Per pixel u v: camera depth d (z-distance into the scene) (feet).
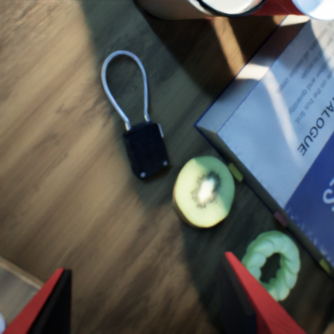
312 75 1.196
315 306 1.387
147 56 1.053
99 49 0.984
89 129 0.969
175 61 1.098
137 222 1.034
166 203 1.079
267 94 1.100
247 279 0.288
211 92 1.161
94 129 0.975
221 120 1.051
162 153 1.020
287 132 1.139
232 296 0.289
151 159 1.002
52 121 0.923
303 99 1.175
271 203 1.193
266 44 1.249
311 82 1.193
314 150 1.198
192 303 1.120
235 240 1.203
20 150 0.886
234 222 1.202
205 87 1.150
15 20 0.882
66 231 0.937
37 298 0.269
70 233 0.942
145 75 1.018
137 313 1.031
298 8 0.871
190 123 1.122
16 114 0.882
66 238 0.937
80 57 0.958
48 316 0.251
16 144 0.881
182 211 0.960
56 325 0.270
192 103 1.126
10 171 0.875
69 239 0.941
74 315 0.946
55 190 0.925
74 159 0.949
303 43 1.177
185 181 1.007
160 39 1.074
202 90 1.144
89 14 0.971
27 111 0.894
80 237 0.955
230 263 0.326
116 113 1.006
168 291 1.080
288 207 1.139
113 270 0.998
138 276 1.034
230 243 1.193
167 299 1.078
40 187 0.907
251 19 1.244
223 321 0.326
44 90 0.914
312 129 1.194
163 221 1.074
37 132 0.905
